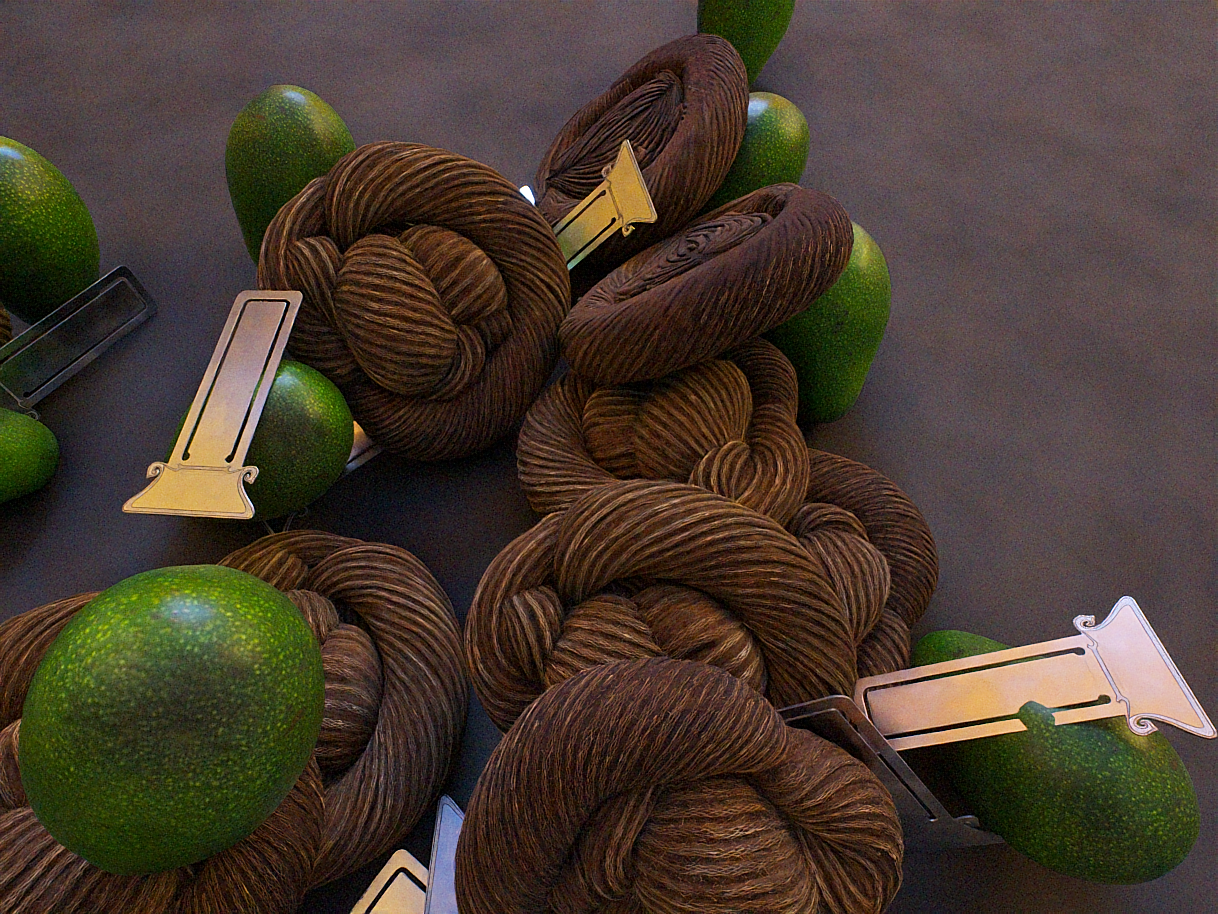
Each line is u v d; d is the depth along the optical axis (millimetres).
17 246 309
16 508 322
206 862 207
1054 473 348
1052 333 392
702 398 275
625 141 341
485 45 513
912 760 280
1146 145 478
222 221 416
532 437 305
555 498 275
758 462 268
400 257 286
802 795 192
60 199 319
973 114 489
